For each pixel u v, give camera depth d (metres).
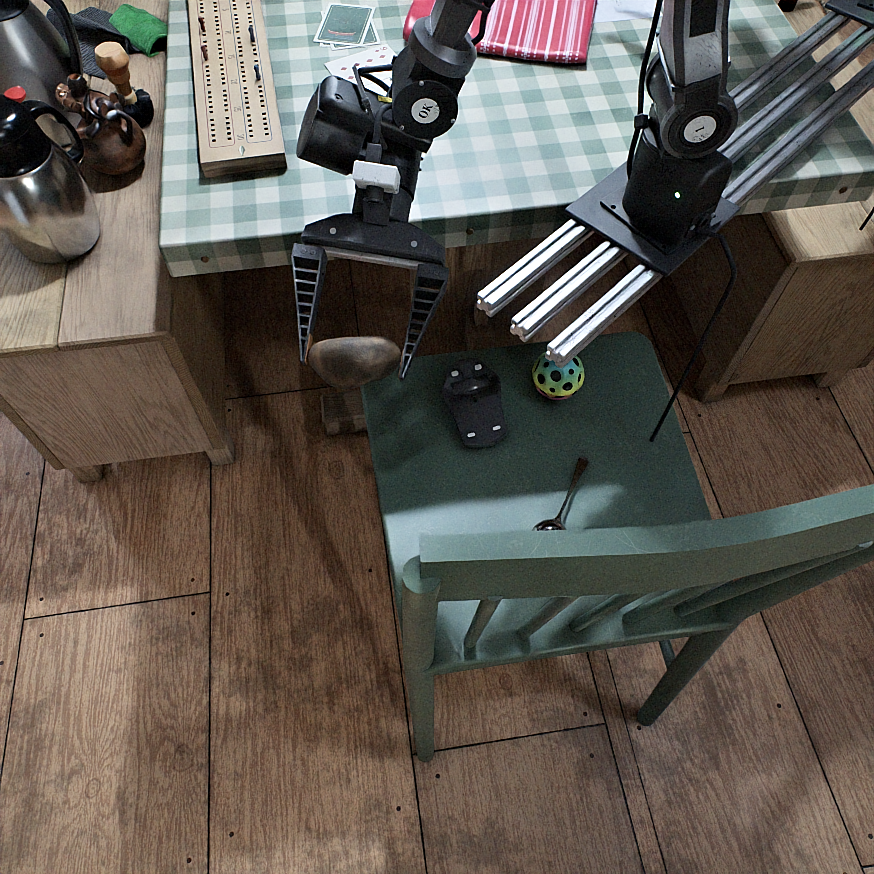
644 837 1.159
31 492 1.460
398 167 0.672
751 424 1.546
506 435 0.980
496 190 0.817
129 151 1.215
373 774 1.202
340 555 1.394
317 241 0.676
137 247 1.181
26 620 1.330
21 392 1.173
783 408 1.566
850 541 0.527
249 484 1.470
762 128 0.839
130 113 1.297
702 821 1.170
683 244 0.734
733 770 1.208
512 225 0.820
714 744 1.228
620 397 1.032
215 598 1.351
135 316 1.109
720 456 1.506
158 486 1.467
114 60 1.227
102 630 1.321
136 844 1.152
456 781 1.197
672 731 1.238
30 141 1.018
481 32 0.593
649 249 0.735
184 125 0.870
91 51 1.439
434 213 0.798
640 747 1.225
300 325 0.667
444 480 0.964
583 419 1.013
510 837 1.158
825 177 0.832
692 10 0.568
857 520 0.484
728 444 1.521
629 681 1.278
